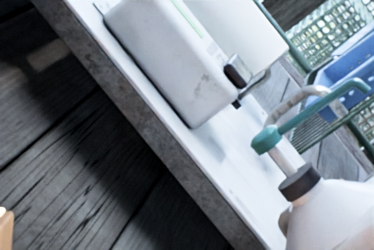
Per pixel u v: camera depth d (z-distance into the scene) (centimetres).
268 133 99.3
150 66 137.5
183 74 137.0
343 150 298.2
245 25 164.5
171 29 135.4
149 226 144.5
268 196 150.9
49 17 133.0
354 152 310.7
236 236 137.0
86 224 128.3
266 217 143.5
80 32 132.8
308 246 97.6
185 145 134.6
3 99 131.1
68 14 132.4
